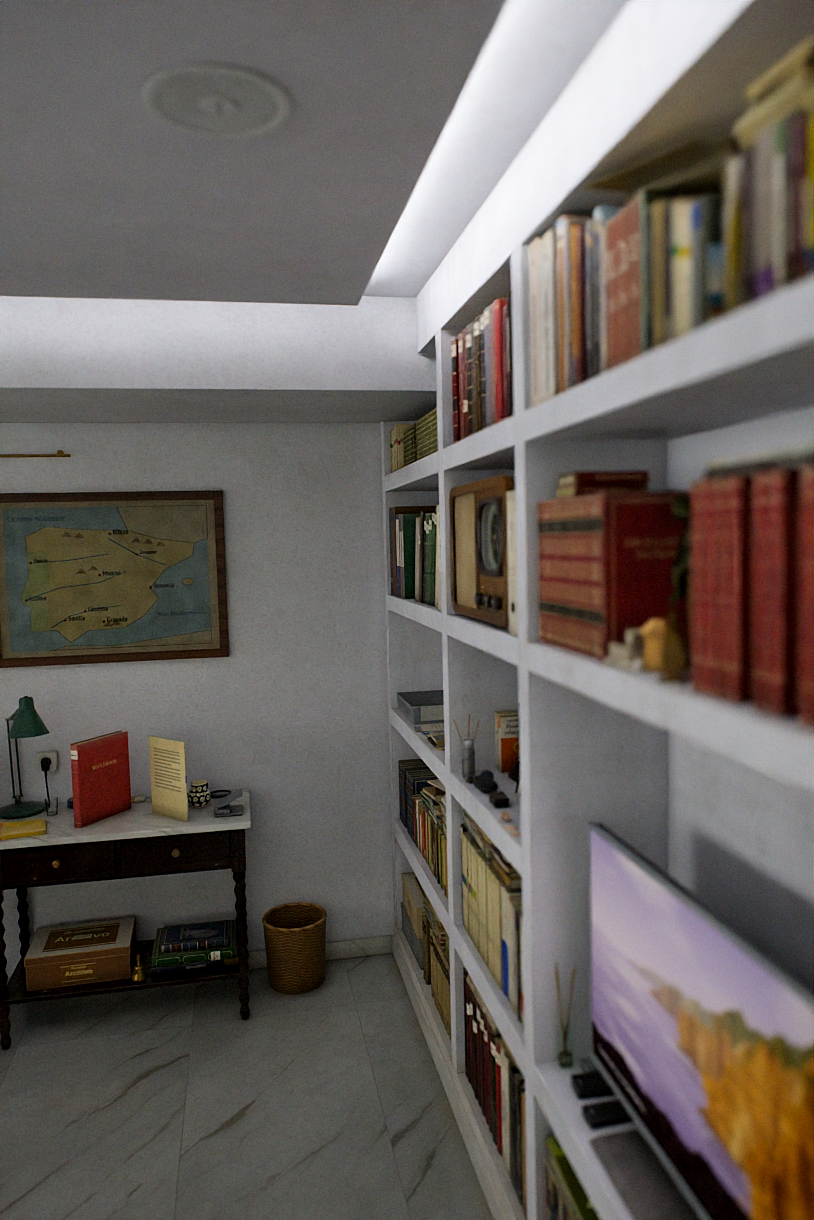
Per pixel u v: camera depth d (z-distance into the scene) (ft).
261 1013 10.695
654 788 6.300
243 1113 8.815
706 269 3.684
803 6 3.265
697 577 3.904
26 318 8.445
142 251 6.649
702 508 3.866
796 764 3.126
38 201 5.636
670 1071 4.895
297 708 11.748
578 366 5.085
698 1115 4.599
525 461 5.952
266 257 6.866
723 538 3.687
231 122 4.620
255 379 8.906
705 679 3.863
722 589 3.707
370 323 9.097
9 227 6.077
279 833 11.810
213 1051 9.913
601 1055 5.874
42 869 9.932
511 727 8.369
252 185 5.477
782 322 3.106
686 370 3.777
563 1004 6.269
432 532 9.264
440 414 8.297
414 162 5.203
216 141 4.864
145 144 4.877
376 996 11.031
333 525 11.685
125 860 10.107
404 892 11.784
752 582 3.603
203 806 10.855
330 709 11.837
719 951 4.331
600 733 6.189
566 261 5.198
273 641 11.628
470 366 7.537
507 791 7.769
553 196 5.224
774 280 3.228
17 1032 10.394
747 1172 4.151
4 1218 7.488
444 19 3.772
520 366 5.945
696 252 3.751
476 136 5.528
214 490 11.274
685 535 4.626
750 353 3.306
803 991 3.685
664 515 4.924
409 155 5.106
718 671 3.754
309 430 11.542
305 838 11.884
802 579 3.168
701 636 3.907
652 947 5.060
